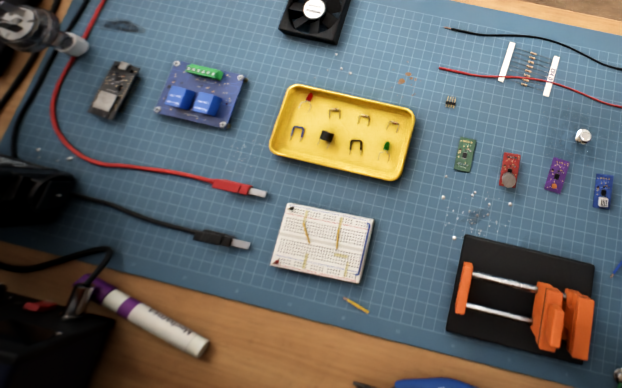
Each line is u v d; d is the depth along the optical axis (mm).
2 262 384
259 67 434
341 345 369
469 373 364
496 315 345
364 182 404
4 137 414
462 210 397
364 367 364
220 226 393
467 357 365
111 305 364
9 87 425
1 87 430
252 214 396
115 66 420
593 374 362
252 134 416
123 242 389
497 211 397
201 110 397
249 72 433
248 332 371
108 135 415
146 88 428
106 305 365
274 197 400
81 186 402
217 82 420
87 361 348
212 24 447
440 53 439
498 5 456
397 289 379
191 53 438
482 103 425
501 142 415
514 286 350
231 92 417
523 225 394
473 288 369
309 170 407
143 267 383
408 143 402
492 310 346
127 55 437
